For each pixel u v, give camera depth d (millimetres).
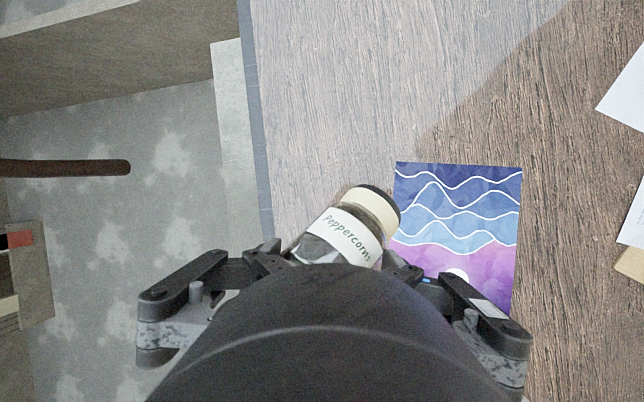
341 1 474
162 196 5021
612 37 403
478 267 455
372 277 57
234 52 1336
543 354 445
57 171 3947
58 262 5580
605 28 404
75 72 4054
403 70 461
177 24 3169
